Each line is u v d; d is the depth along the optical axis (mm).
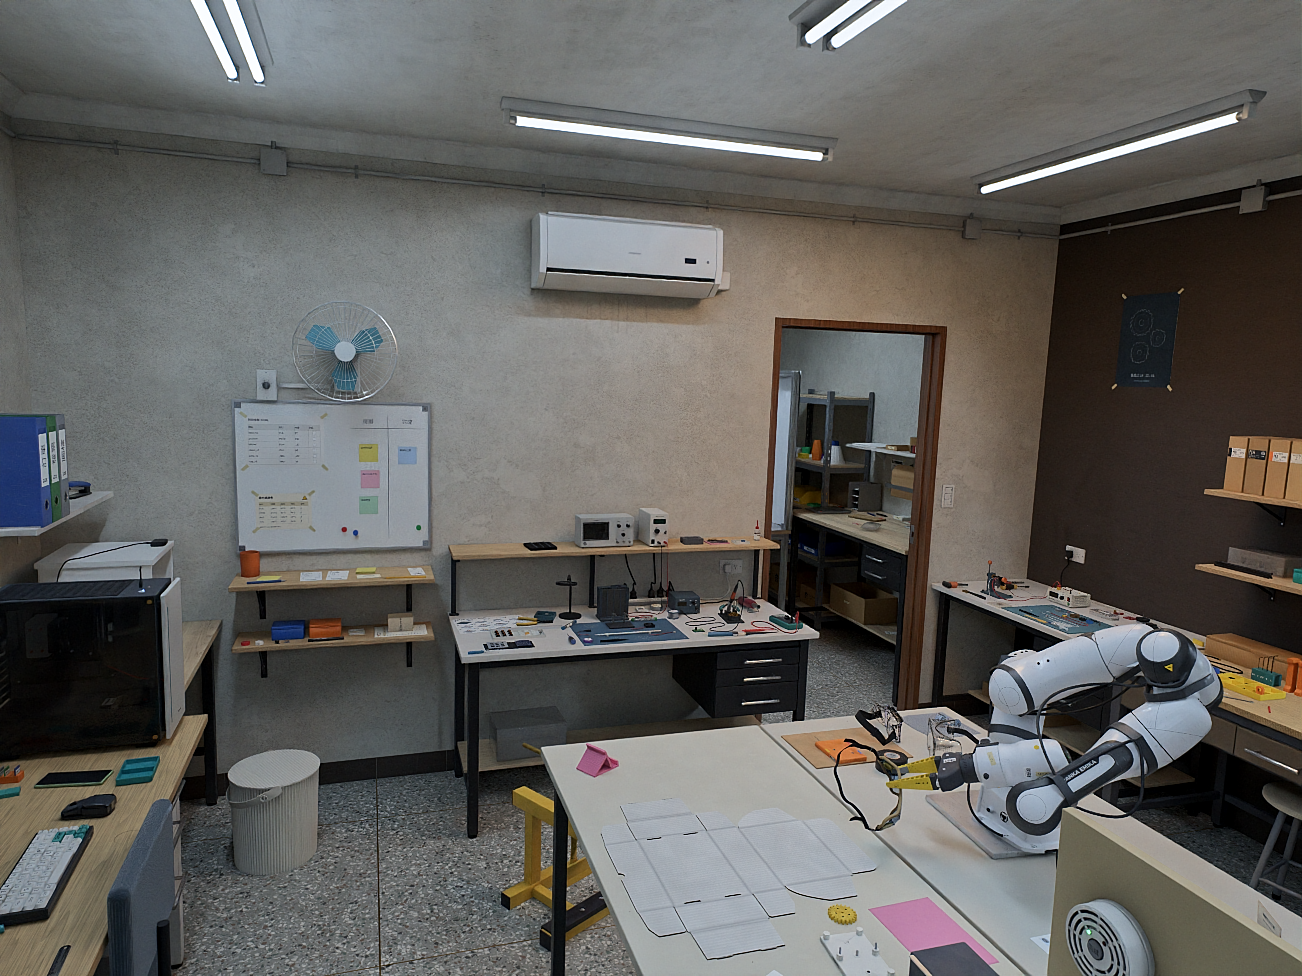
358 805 3591
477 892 3022
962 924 1668
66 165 3174
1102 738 1737
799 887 1763
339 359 3298
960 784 1864
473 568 3823
